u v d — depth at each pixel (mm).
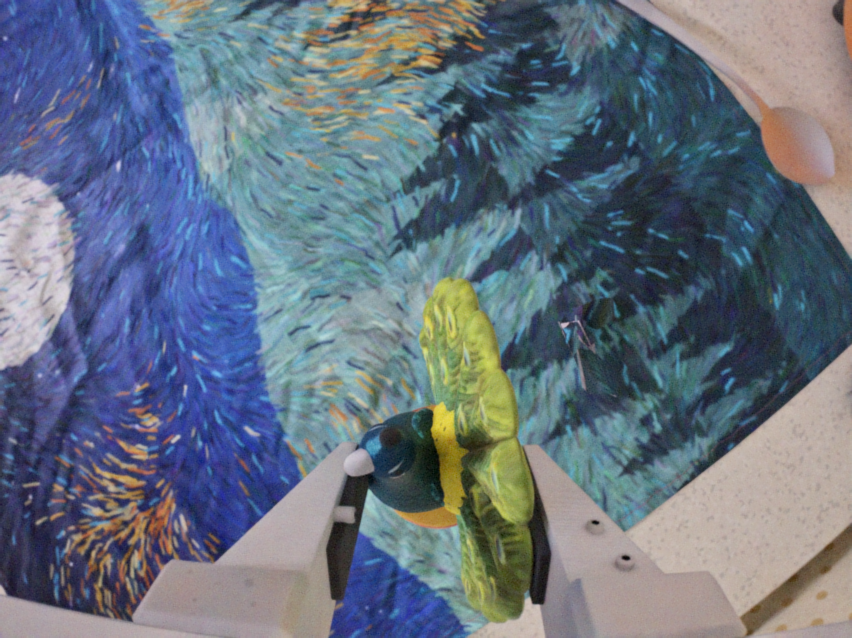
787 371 309
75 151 349
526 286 323
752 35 326
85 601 326
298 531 75
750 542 303
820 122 319
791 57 323
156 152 344
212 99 344
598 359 315
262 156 339
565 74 331
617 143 325
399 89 337
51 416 337
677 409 312
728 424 309
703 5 329
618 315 316
